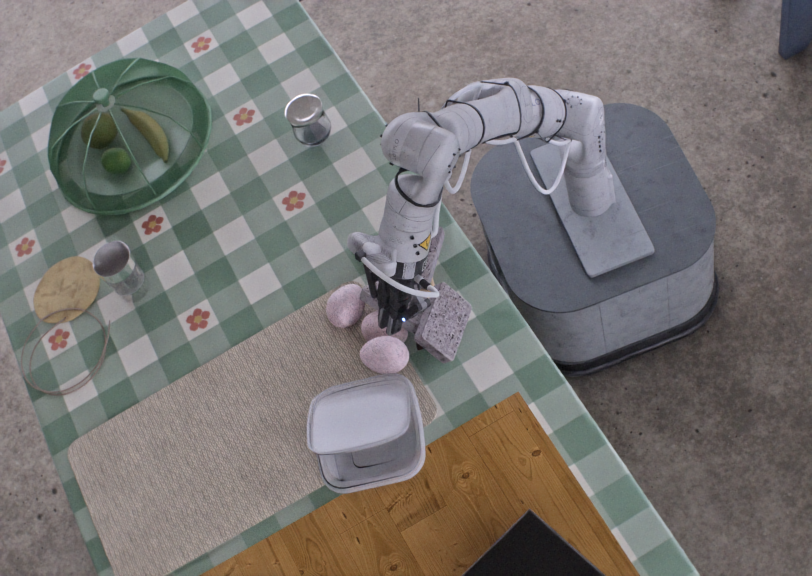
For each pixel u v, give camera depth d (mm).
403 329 1858
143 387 1963
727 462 2456
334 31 3318
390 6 3321
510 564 1611
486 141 1911
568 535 1682
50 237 2175
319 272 2002
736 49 2993
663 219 2437
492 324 1883
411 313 1724
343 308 1886
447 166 1570
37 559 2684
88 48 3521
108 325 2043
